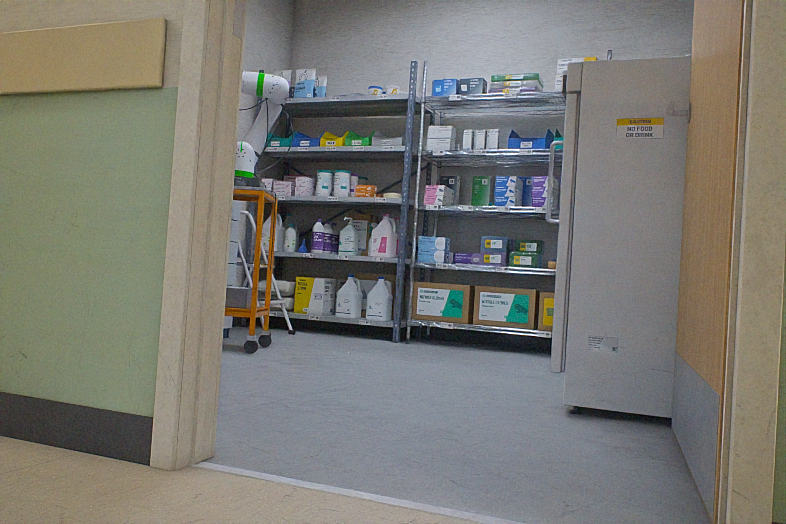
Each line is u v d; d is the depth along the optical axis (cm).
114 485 132.1
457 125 505.7
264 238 507.0
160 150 150.0
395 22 528.0
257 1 512.9
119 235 153.0
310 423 197.7
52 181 161.0
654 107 233.9
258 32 516.2
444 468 159.4
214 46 149.4
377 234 474.9
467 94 458.0
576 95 243.7
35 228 162.3
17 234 164.3
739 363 105.9
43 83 161.3
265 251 502.9
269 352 361.1
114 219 153.7
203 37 145.9
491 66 498.6
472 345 479.2
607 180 238.3
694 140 200.4
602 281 237.2
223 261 156.3
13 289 163.8
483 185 478.1
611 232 237.0
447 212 501.4
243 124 504.3
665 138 232.2
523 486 149.2
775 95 105.9
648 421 235.5
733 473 105.5
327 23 549.5
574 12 478.9
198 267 148.1
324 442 176.5
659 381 229.0
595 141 240.4
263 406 217.7
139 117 152.6
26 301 162.1
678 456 186.8
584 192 240.9
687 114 218.5
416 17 521.8
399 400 244.4
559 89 434.2
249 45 506.3
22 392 161.2
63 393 156.6
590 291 238.5
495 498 139.6
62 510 117.3
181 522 115.4
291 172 554.6
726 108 140.1
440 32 514.2
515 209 437.7
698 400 157.2
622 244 235.5
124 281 151.8
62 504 120.2
